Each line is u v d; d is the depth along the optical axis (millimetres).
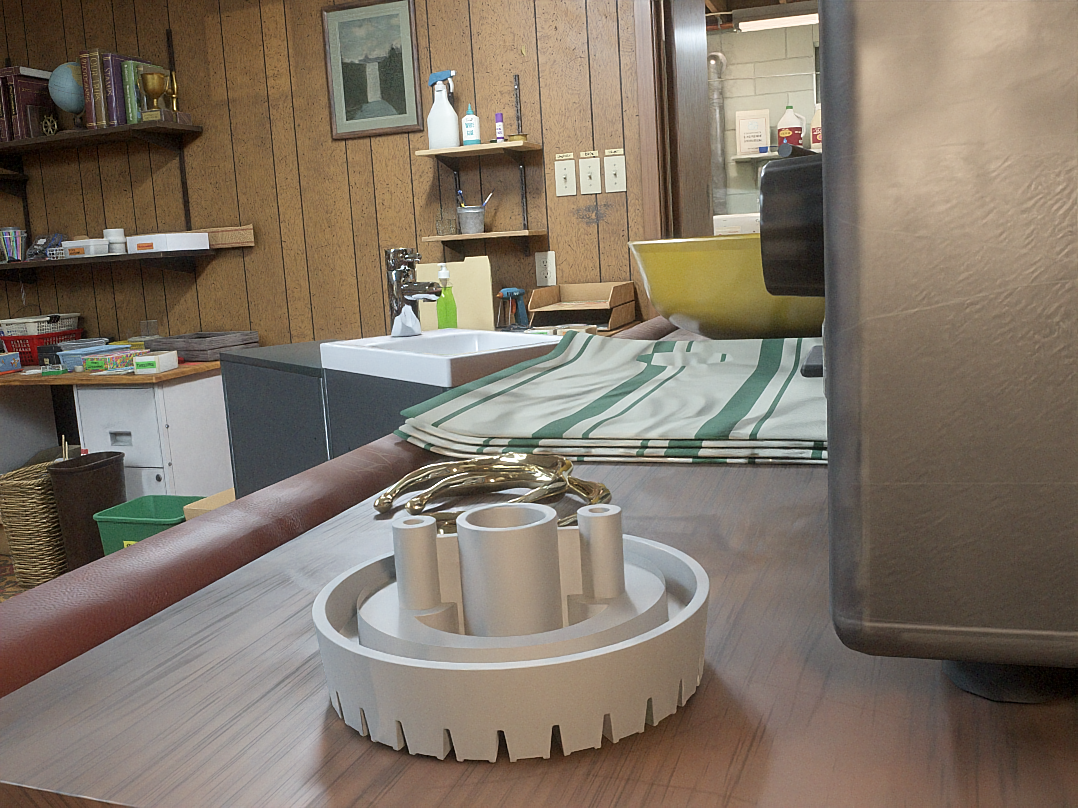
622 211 3234
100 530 2872
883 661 181
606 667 153
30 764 162
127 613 228
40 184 3990
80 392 3335
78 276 4004
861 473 139
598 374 532
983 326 130
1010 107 125
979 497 134
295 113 3559
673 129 3259
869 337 135
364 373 1476
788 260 182
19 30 3899
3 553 3551
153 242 3479
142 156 3805
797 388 455
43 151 3909
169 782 154
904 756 148
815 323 558
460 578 184
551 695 151
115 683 192
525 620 177
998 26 124
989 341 130
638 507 296
